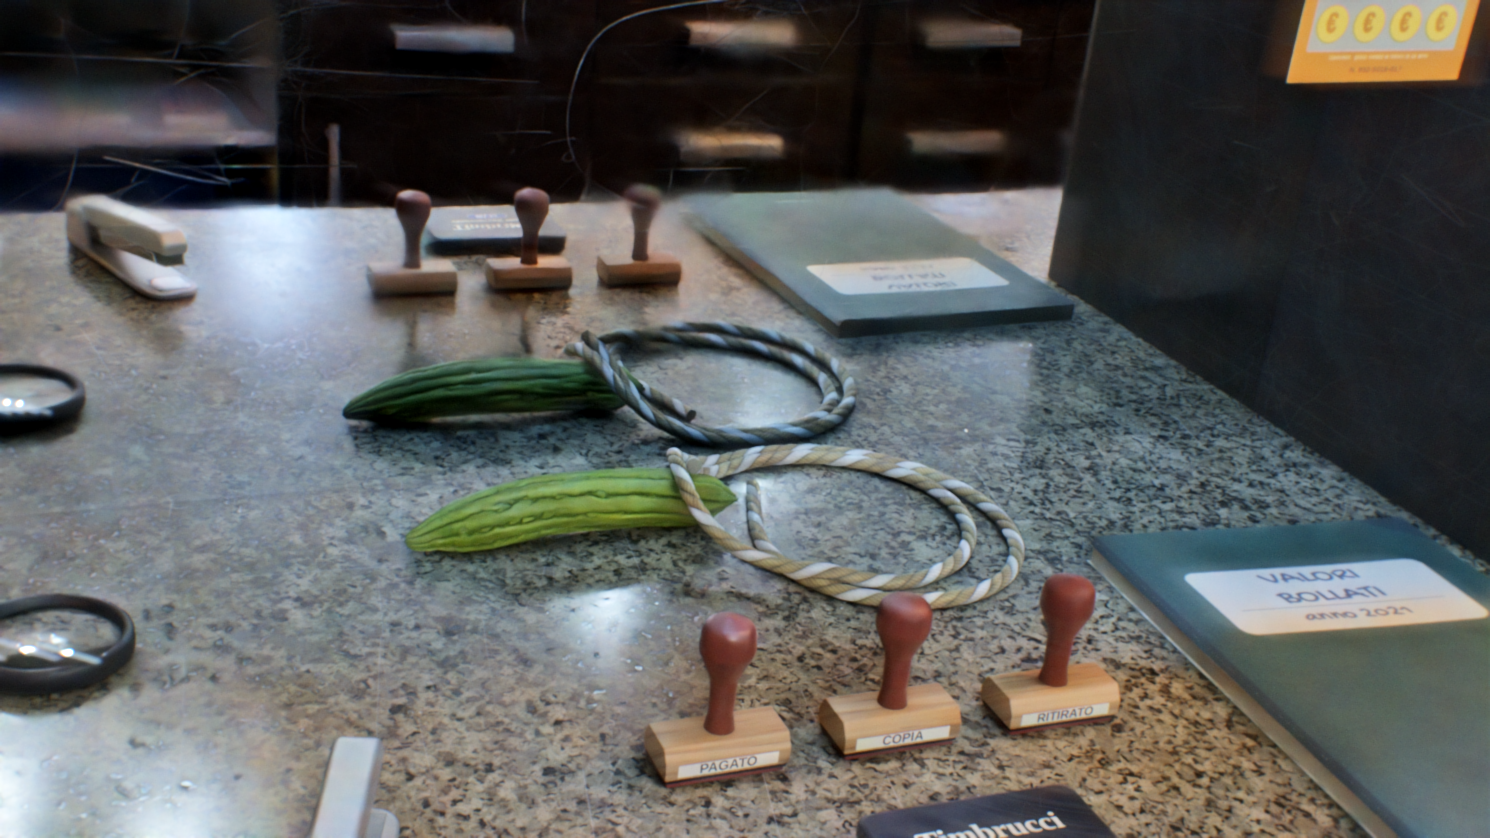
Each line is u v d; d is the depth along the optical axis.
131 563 0.983
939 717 0.887
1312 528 1.129
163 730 0.848
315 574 0.989
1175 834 0.848
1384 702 0.946
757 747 0.851
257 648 0.917
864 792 0.853
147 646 0.911
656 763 0.845
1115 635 1.011
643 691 0.913
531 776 0.840
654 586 1.011
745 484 1.140
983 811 0.822
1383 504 1.206
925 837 0.800
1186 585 1.039
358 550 1.017
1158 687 0.966
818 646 0.969
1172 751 0.911
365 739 0.771
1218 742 0.923
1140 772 0.891
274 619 0.944
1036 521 1.132
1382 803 0.861
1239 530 1.115
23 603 0.918
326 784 0.744
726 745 0.845
